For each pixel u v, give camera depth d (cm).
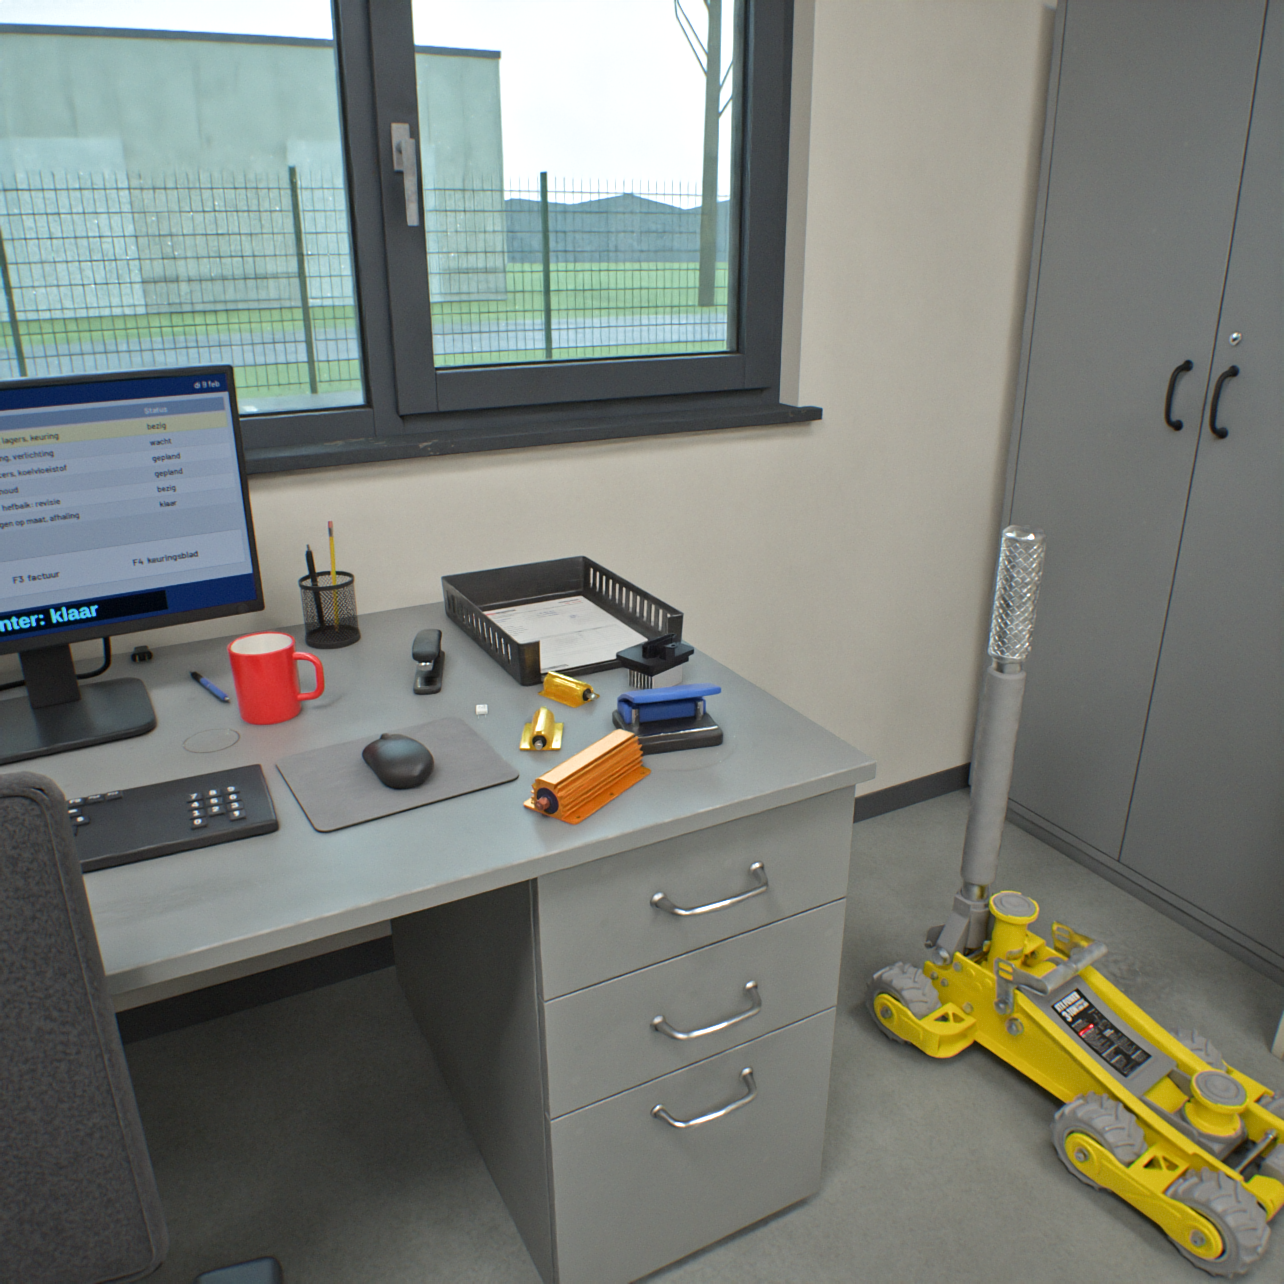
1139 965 195.6
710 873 114.3
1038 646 228.1
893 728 243.4
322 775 114.4
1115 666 210.5
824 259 193.0
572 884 105.6
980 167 203.3
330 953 189.9
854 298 199.1
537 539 183.6
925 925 208.7
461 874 96.9
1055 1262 136.6
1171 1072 154.1
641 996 115.5
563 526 185.3
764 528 206.6
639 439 186.9
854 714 235.7
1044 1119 160.5
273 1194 147.7
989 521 236.5
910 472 220.2
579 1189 121.1
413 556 173.7
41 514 117.0
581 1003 111.5
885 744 243.9
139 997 175.3
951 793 259.7
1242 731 187.2
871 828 244.3
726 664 213.2
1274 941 187.9
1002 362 222.8
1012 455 225.2
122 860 97.4
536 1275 136.0
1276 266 166.5
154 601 126.7
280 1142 156.8
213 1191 147.9
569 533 186.3
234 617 162.7
